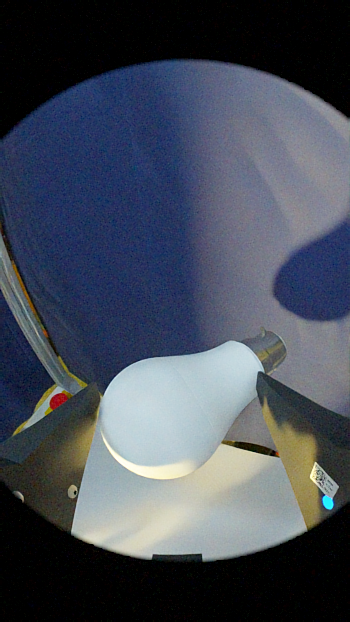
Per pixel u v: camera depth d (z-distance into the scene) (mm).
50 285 297
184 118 119
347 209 118
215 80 95
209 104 108
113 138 148
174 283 208
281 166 122
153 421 76
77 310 297
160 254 197
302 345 197
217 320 213
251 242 160
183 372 92
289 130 105
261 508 255
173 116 121
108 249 224
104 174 174
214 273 185
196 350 248
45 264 272
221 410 89
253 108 103
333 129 91
